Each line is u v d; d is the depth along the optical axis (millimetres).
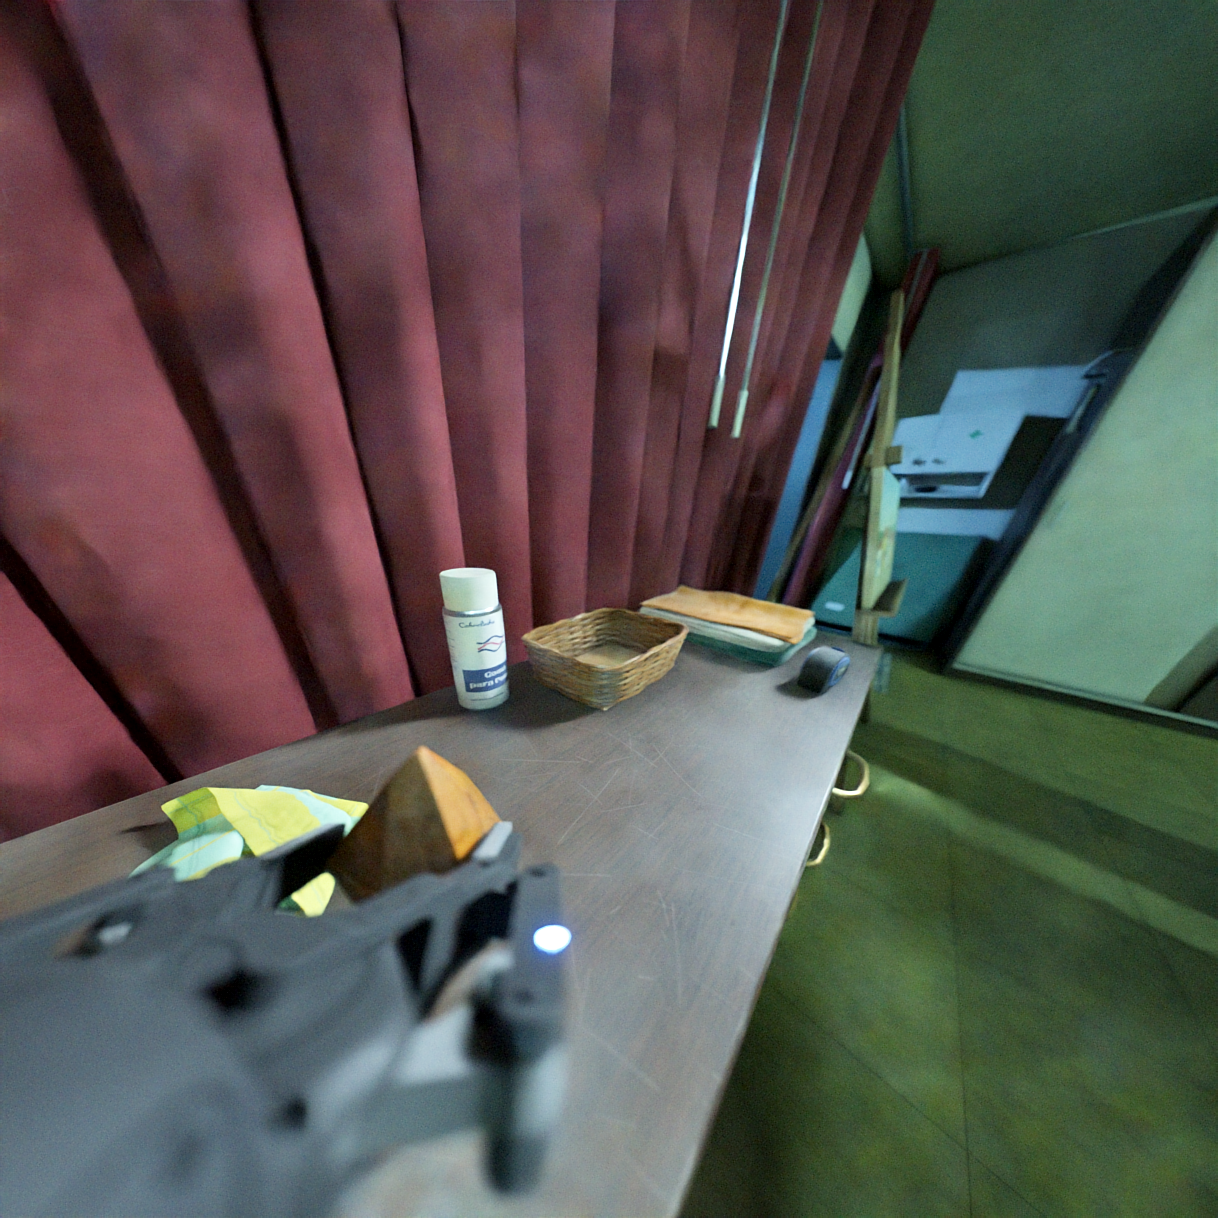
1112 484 1300
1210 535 1204
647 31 421
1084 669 1484
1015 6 840
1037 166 1216
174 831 235
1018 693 1622
